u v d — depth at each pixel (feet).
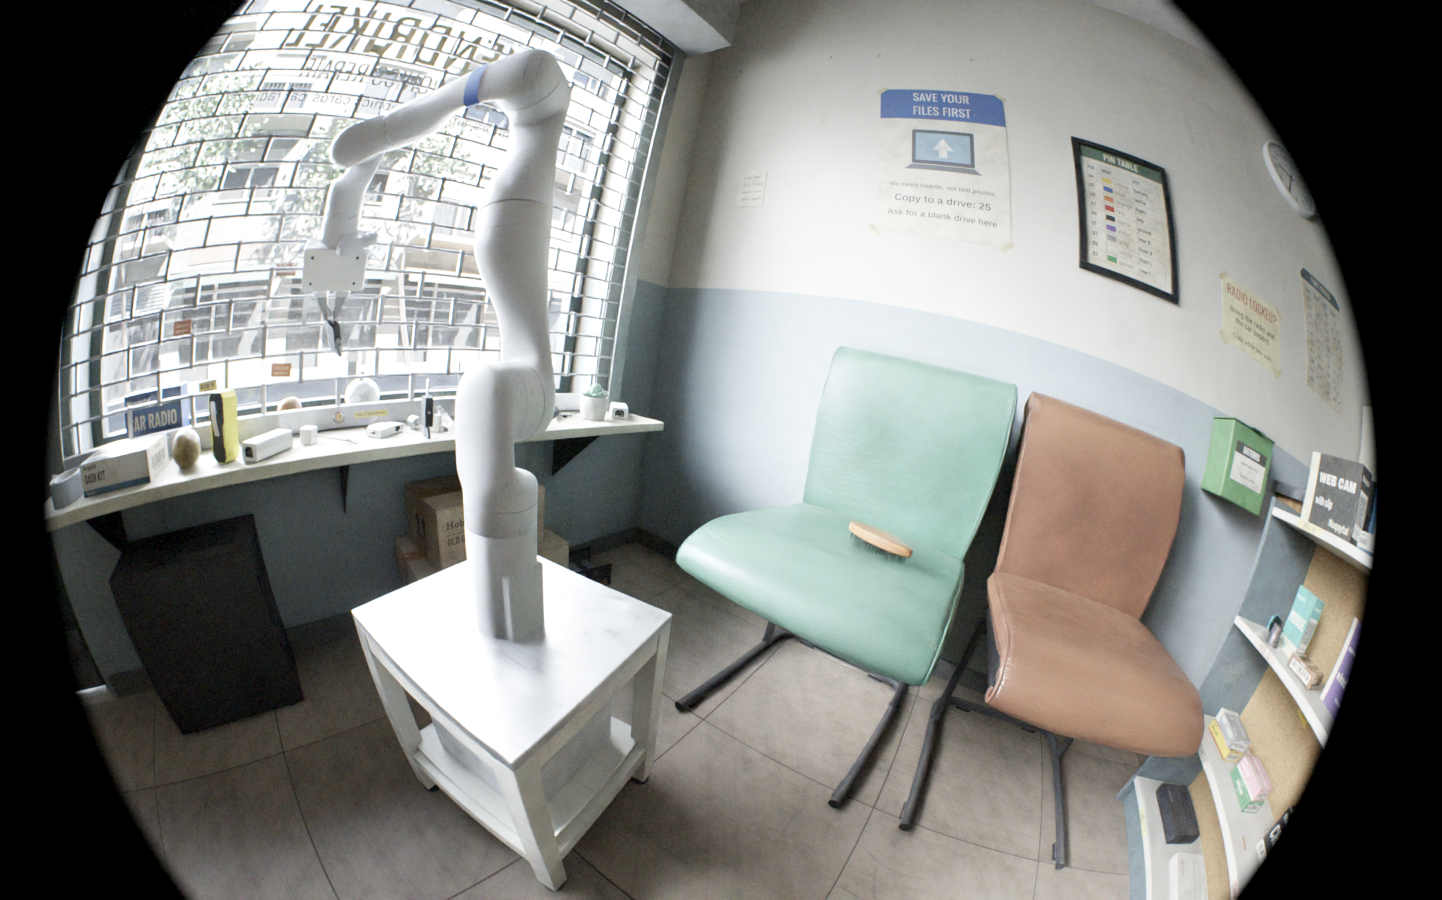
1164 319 1.925
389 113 0.965
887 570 2.291
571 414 3.793
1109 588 2.175
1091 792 1.862
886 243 3.430
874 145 3.210
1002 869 1.481
